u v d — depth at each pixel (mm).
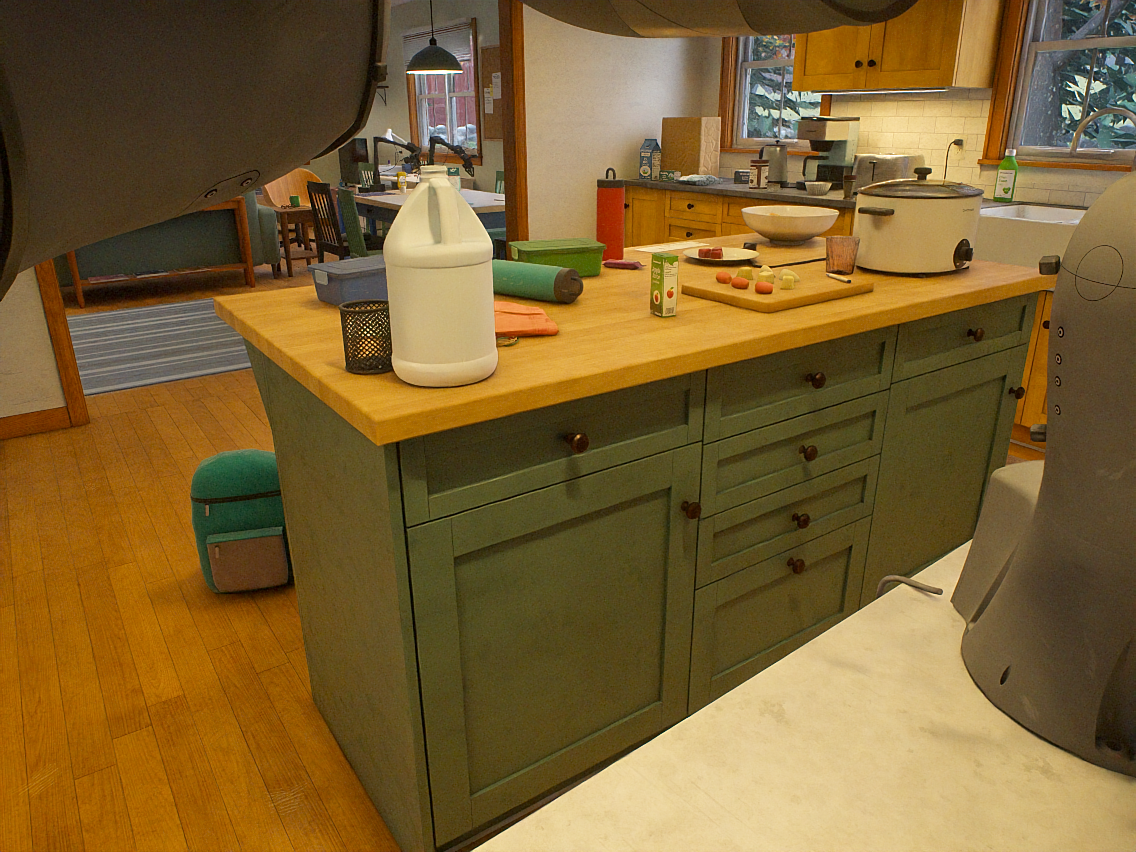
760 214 2342
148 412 3782
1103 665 599
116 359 4614
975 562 774
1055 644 626
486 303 1159
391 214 5531
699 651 1642
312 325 1527
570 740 1508
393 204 5374
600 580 1428
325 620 1611
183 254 6402
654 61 4830
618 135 4838
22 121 182
